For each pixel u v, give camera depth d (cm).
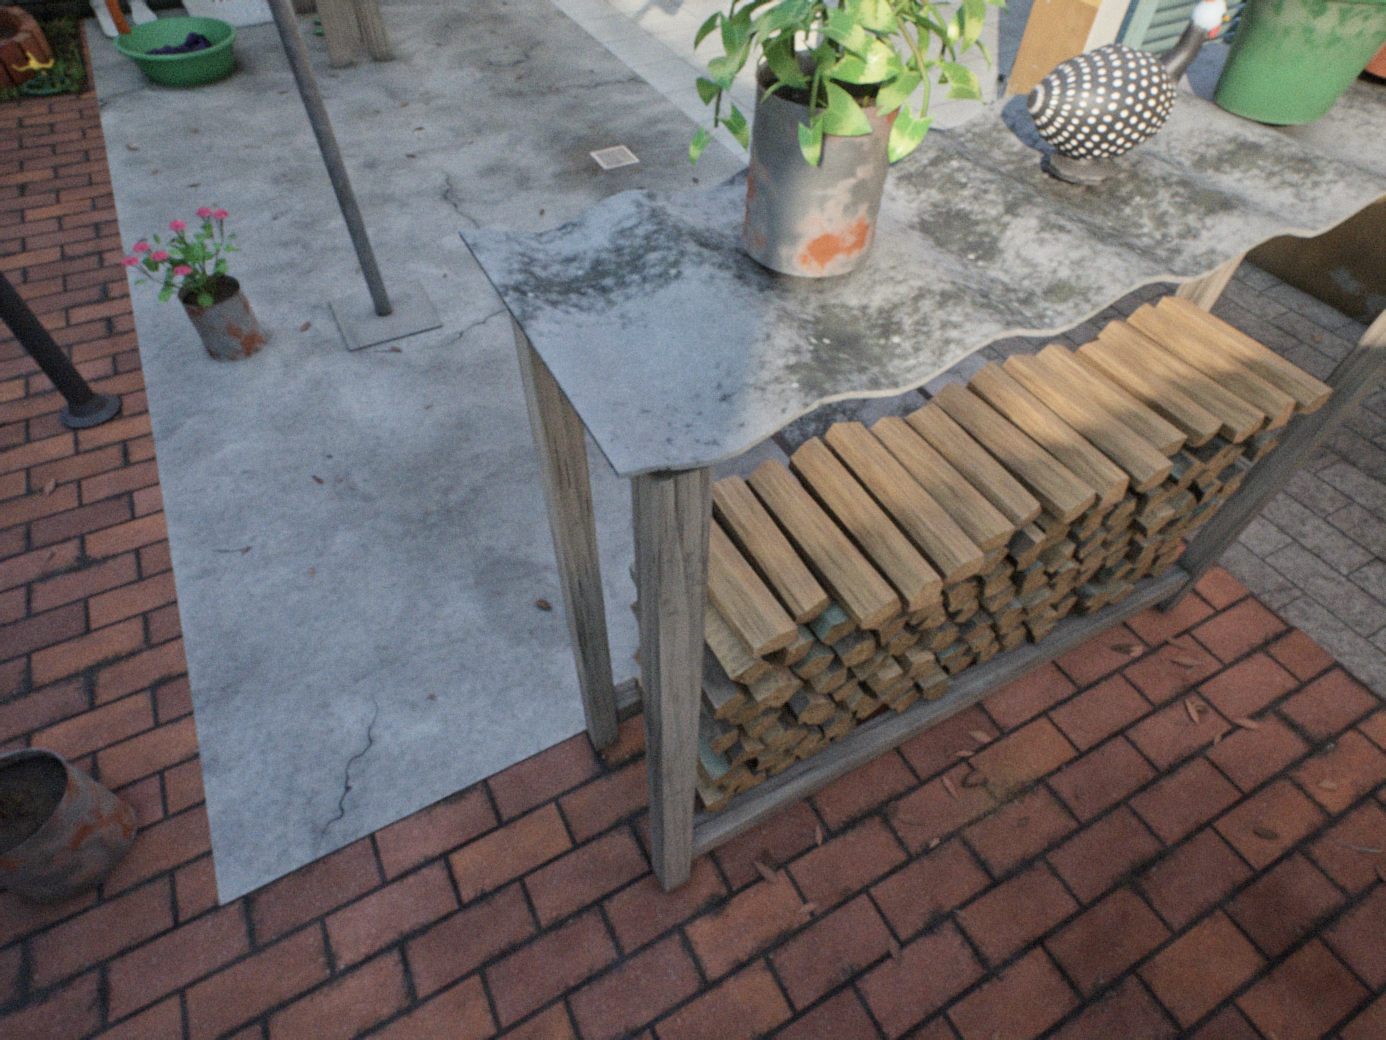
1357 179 81.0
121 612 171.7
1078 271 70.8
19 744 152.3
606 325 66.7
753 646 95.6
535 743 153.4
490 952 130.0
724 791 128.7
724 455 56.9
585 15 416.5
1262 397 125.2
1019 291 71.0
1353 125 91.2
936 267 70.3
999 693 162.3
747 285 68.3
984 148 89.3
